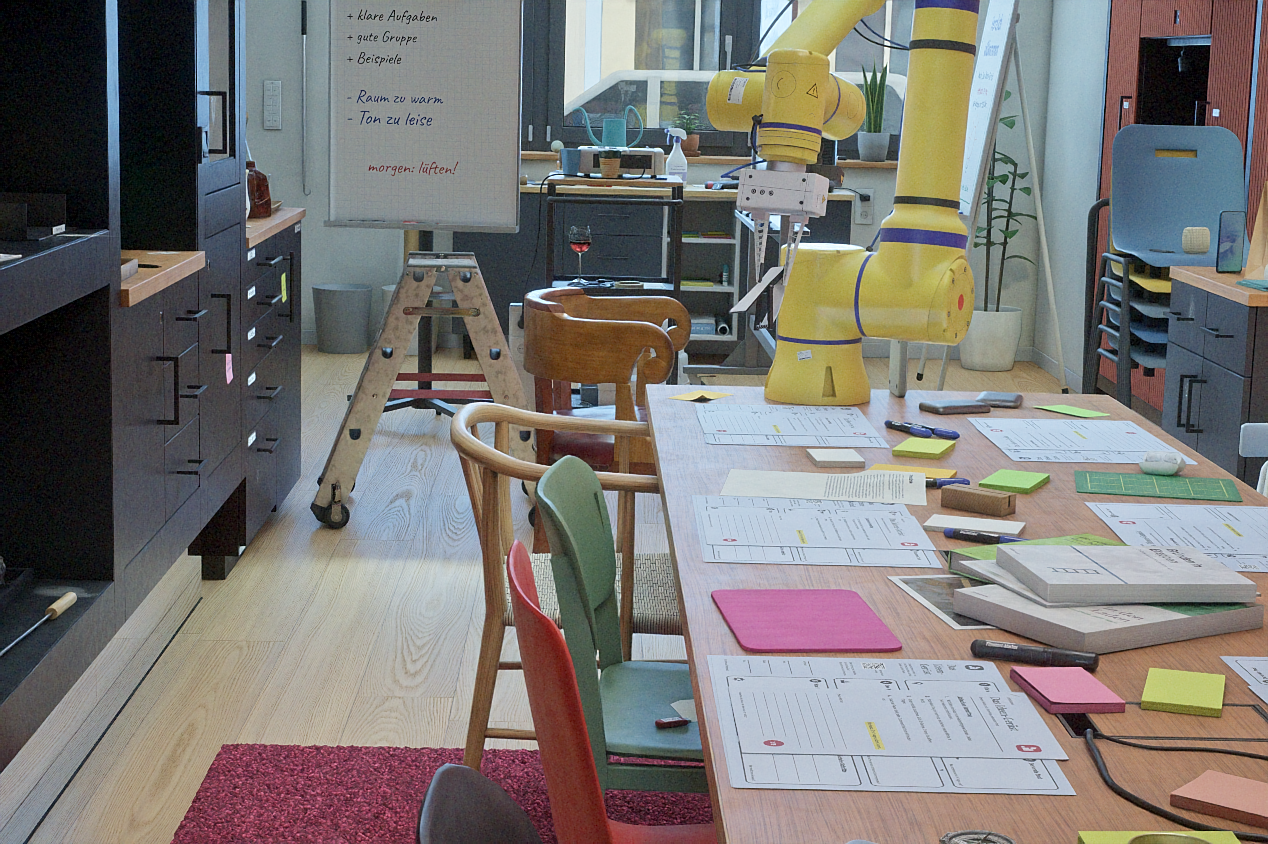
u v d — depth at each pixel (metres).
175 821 3.895
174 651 4.993
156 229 4.740
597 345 5.222
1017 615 2.398
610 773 2.823
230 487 5.273
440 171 7.834
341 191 7.876
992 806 1.842
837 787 1.877
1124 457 3.531
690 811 3.970
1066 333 9.671
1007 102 10.178
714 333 9.966
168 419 4.346
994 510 3.042
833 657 2.294
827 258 3.967
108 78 3.831
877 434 3.683
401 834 3.814
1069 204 9.669
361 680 4.802
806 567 2.702
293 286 6.119
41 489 3.938
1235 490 3.267
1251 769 1.959
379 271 10.251
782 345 4.039
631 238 9.806
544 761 2.233
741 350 8.960
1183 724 2.089
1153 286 5.991
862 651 2.317
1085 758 1.978
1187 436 5.661
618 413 5.232
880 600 2.545
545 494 2.952
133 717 4.493
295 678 4.804
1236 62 6.820
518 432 6.365
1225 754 2.001
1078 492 3.228
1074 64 9.632
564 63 10.312
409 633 5.203
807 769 1.923
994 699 2.149
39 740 3.849
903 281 3.896
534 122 10.346
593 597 3.135
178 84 4.689
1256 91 6.615
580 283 7.983
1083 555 2.567
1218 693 2.164
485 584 3.580
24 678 3.347
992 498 3.042
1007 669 2.266
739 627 2.388
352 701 4.644
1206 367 5.503
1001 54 8.768
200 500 4.859
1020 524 2.956
